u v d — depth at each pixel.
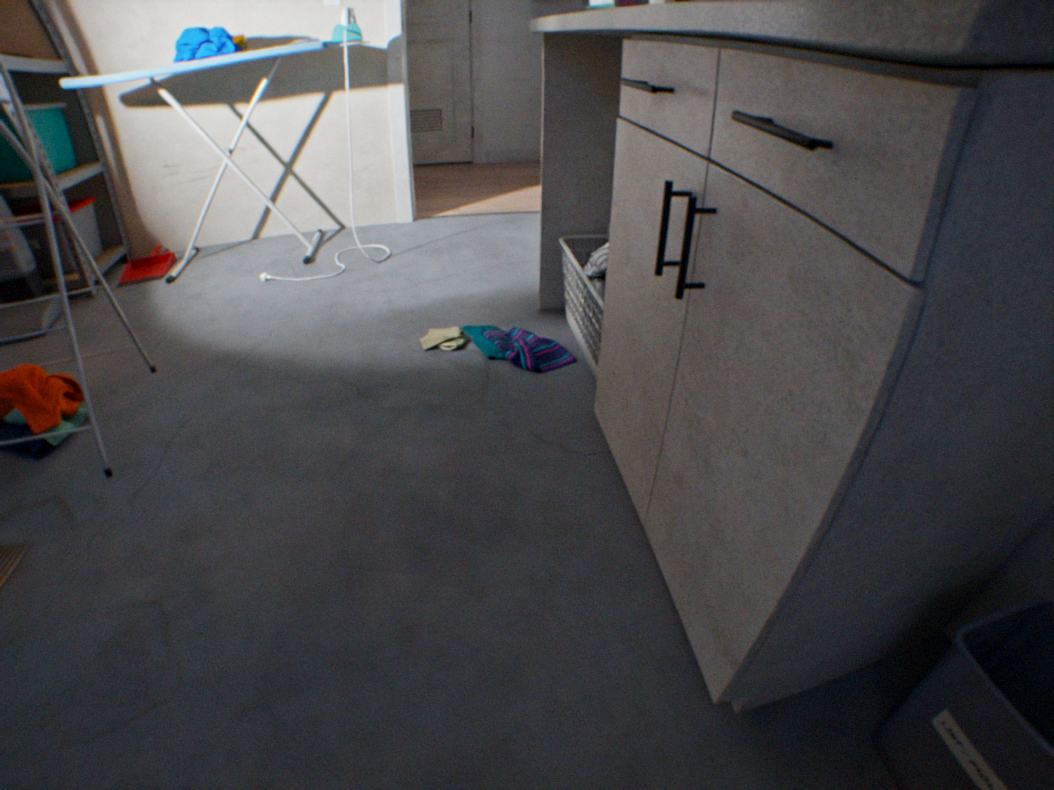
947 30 0.228
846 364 0.416
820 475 0.464
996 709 0.469
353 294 1.915
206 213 2.125
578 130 1.495
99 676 0.746
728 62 0.512
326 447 1.261
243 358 1.574
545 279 1.762
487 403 1.407
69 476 1.133
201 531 1.035
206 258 2.274
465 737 0.740
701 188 0.632
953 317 0.348
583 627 0.902
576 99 1.440
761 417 0.562
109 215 2.193
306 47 1.656
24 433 1.169
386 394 1.433
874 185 0.348
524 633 0.892
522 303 1.857
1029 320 0.368
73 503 1.062
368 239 2.371
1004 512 0.579
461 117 3.391
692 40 0.608
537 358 1.567
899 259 0.338
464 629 0.896
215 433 1.290
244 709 0.742
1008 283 0.339
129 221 2.238
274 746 0.699
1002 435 0.463
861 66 0.345
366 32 2.006
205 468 1.187
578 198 1.620
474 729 0.751
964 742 0.510
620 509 1.123
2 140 1.627
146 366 1.542
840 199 0.392
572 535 1.067
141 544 0.990
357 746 0.715
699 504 0.735
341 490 1.151
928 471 0.462
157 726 0.694
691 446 0.749
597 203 1.639
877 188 0.346
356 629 0.885
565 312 1.809
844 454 0.427
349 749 0.710
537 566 1.007
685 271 0.642
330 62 2.053
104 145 2.003
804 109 0.410
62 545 0.962
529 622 0.910
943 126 0.270
